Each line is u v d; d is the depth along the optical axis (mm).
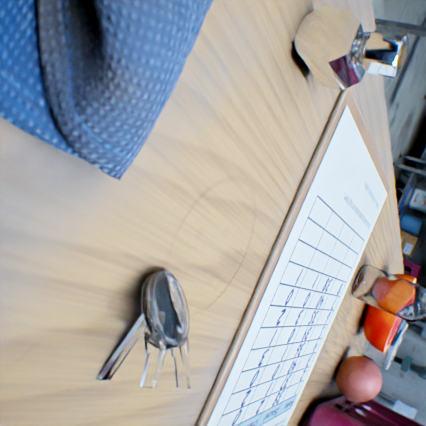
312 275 309
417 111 4316
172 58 97
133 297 152
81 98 95
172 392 202
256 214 210
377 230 467
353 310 516
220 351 231
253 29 156
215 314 211
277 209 229
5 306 109
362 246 413
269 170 205
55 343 128
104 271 135
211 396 237
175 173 147
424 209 4218
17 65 87
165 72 97
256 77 168
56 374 133
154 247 152
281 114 195
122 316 151
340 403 604
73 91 95
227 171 174
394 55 160
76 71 95
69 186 113
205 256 183
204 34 135
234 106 162
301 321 327
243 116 170
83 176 116
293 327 315
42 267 115
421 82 4055
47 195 108
